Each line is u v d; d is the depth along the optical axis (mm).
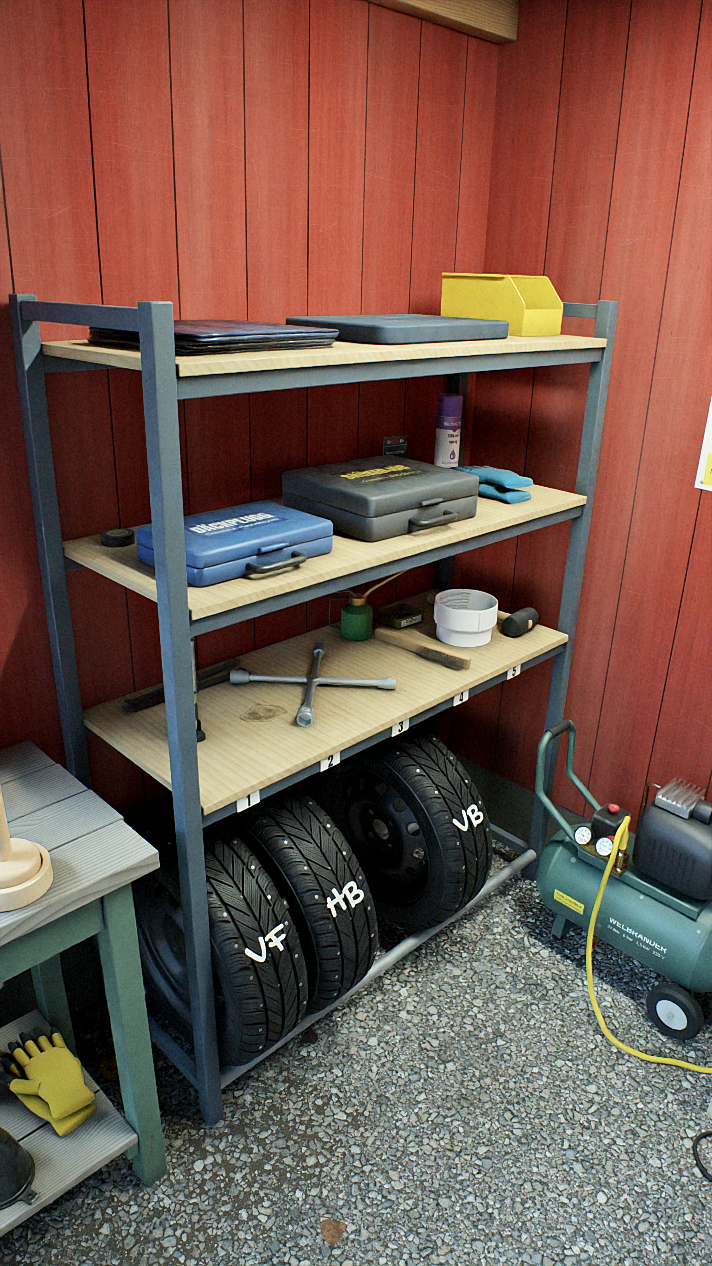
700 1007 2060
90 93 1374
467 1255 1508
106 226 1469
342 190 1802
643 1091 1838
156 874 1649
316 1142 1714
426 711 1830
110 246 1486
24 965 1247
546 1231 1550
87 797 1449
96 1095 1610
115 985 1385
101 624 1721
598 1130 1749
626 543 2121
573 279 2026
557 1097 1823
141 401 1628
